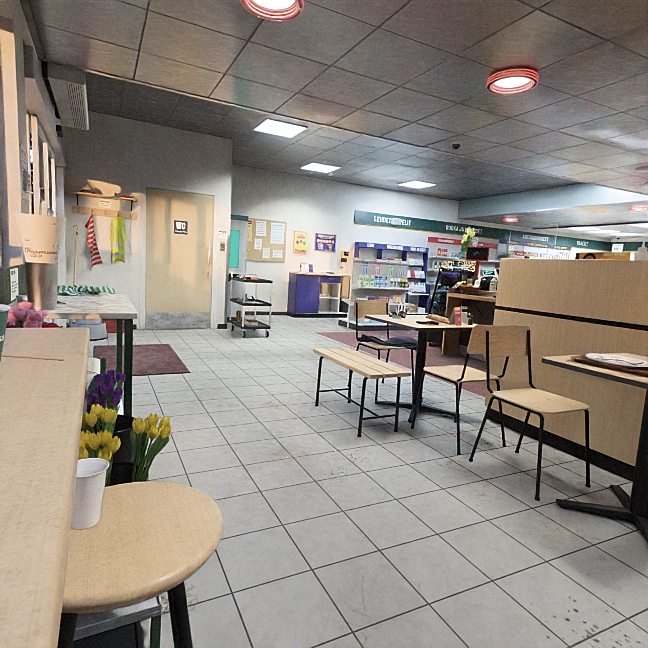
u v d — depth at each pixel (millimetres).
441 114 3978
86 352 778
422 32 2650
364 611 1476
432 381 4589
